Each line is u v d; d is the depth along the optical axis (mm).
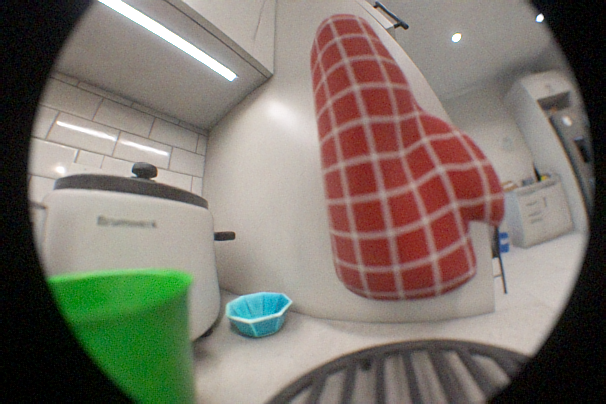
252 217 278
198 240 154
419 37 1375
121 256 74
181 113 376
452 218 93
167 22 153
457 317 98
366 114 112
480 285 95
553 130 899
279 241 236
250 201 289
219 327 145
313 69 160
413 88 169
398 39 1447
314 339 128
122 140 244
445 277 86
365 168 113
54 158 110
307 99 262
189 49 212
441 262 89
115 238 75
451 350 59
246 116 361
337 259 148
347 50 114
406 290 99
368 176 112
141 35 150
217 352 99
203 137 466
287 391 55
